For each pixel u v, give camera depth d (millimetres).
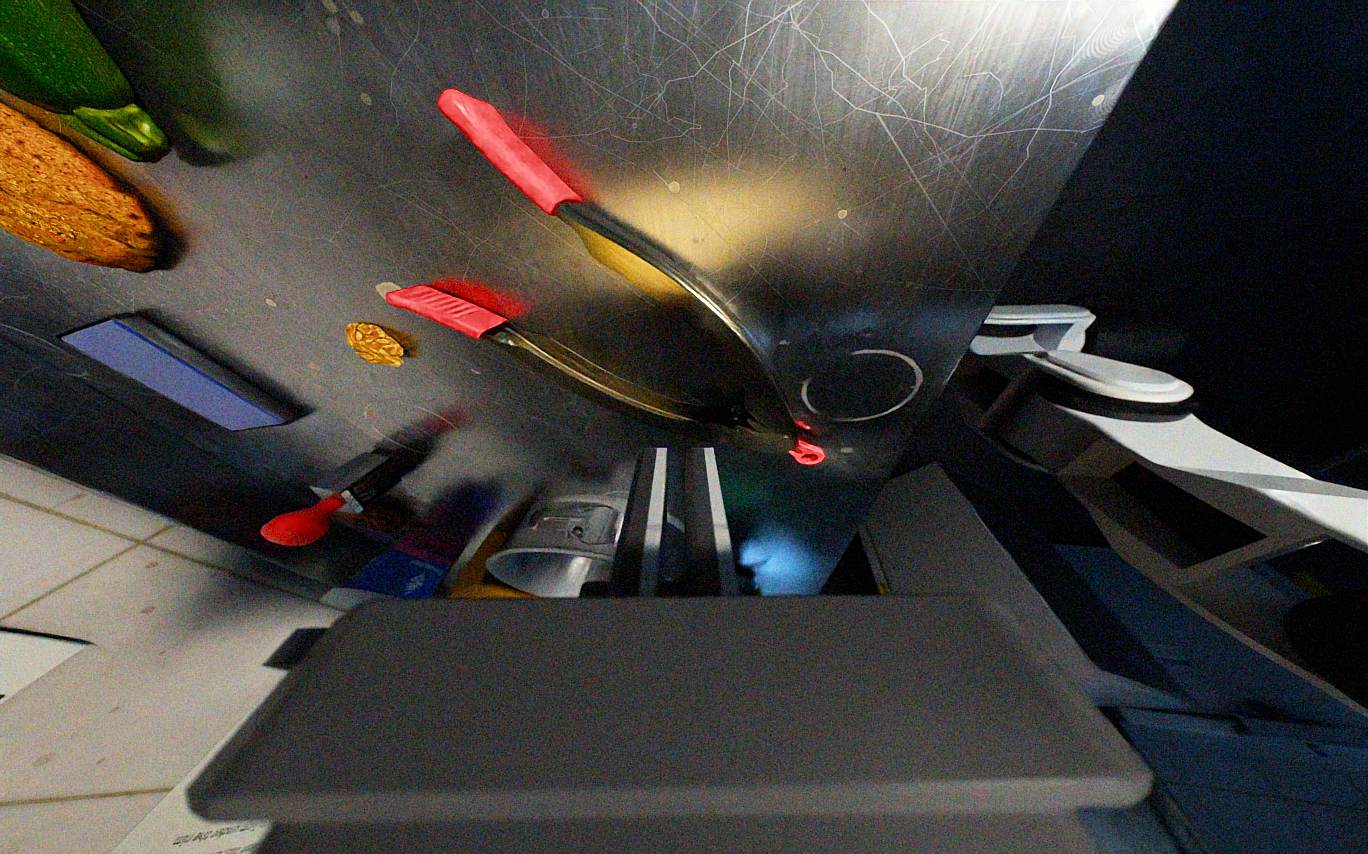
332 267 173
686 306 144
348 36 111
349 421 273
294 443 309
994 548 1038
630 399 215
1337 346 895
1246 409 1063
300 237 163
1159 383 397
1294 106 605
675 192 132
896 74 103
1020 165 115
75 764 293
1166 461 342
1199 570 315
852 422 212
